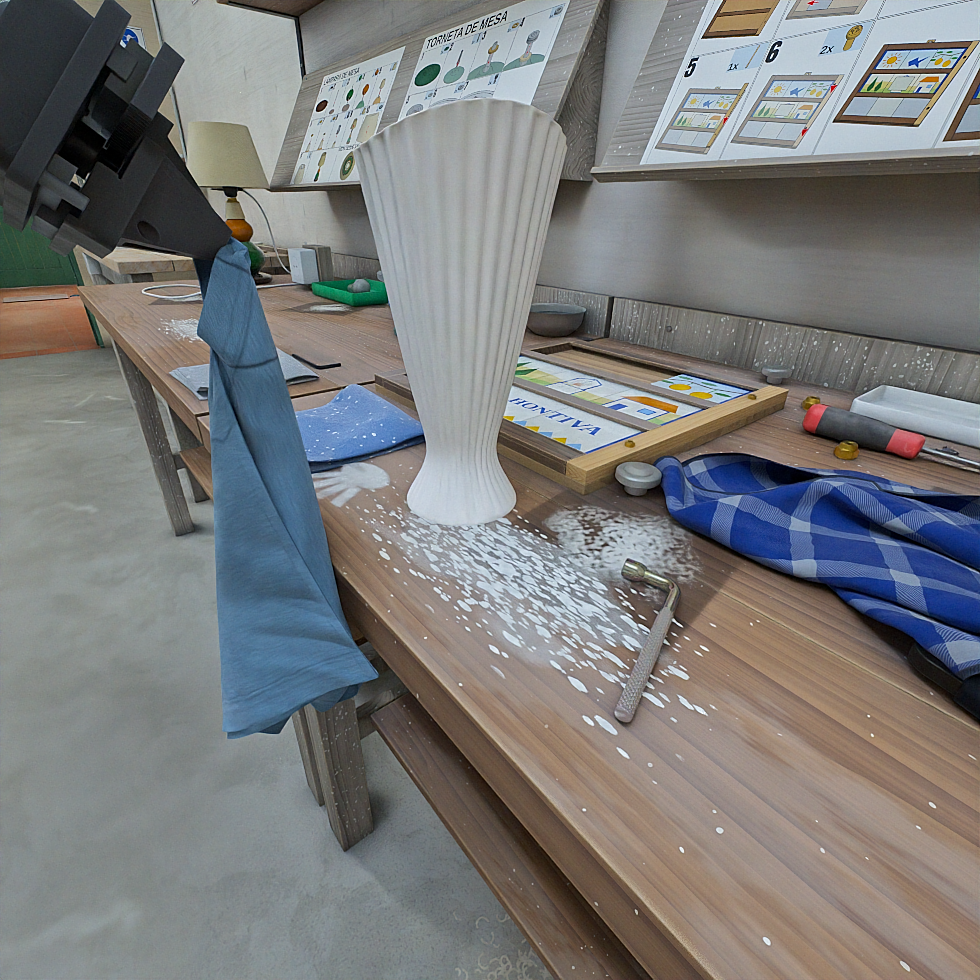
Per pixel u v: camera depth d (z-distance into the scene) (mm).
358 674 327
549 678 259
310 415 560
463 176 264
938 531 324
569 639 281
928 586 288
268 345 267
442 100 1007
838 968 161
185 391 646
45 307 5637
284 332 957
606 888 192
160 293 1349
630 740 229
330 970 781
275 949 802
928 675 256
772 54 573
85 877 884
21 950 796
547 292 1043
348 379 702
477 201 272
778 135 555
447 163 262
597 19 798
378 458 483
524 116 256
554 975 555
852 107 510
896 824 199
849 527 359
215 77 2089
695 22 648
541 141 269
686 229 815
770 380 716
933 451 486
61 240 221
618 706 234
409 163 264
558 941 572
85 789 1016
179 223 224
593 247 955
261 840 939
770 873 184
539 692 251
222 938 813
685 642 282
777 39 572
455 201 271
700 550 359
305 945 807
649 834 195
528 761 220
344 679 331
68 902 852
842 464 487
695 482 444
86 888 870
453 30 1019
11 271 6743
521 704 245
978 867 187
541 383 638
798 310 727
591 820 199
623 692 242
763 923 171
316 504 313
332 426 537
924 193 595
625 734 232
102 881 879
